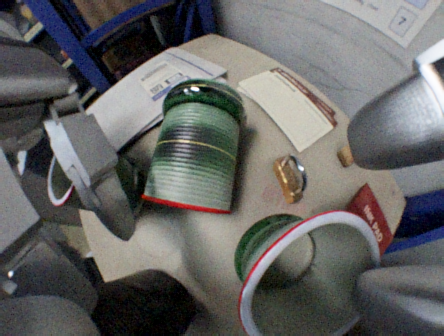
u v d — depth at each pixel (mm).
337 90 248
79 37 176
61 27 102
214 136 120
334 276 69
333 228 73
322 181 168
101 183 64
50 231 863
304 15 172
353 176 162
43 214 537
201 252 159
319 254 104
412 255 139
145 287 96
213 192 111
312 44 218
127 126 221
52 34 98
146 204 187
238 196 178
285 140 195
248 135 204
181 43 768
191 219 174
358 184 156
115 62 530
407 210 111
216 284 141
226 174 123
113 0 192
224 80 237
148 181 117
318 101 208
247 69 258
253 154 194
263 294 95
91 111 270
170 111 131
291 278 126
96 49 289
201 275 147
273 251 54
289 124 198
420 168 113
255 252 79
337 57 190
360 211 129
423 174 108
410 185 145
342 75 209
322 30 170
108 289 69
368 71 147
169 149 114
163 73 261
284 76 236
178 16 329
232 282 140
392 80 111
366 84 168
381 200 137
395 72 97
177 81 241
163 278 129
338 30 142
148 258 160
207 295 136
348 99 234
